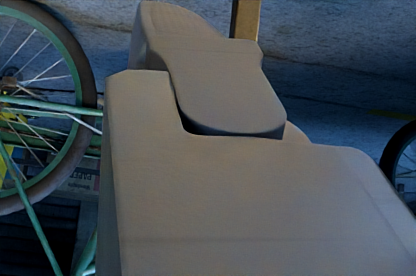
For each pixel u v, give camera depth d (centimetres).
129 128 6.2
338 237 5.1
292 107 255.6
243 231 5.0
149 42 8.2
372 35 182.9
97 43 211.6
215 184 5.6
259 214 5.2
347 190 5.7
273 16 177.9
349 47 192.7
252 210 5.3
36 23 180.9
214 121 6.5
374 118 257.9
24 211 412.4
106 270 6.1
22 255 406.6
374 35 182.7
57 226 414.4
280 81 228.0
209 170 5.7
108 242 5.9
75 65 180.5
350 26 178.8
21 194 167.9
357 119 261.7
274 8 173.1
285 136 7.2
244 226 5.1
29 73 249.8
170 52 8.0
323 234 5.1
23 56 231.7
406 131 239.6
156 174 5.6
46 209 415.0
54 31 180.9
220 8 176.6
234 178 5.7
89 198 365.1
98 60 227.2
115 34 202.6
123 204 5.1
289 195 5.5
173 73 7.4
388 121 259.8
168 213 5.1
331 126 275.4
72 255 413.1
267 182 5.7
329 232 5.1
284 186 5.7
